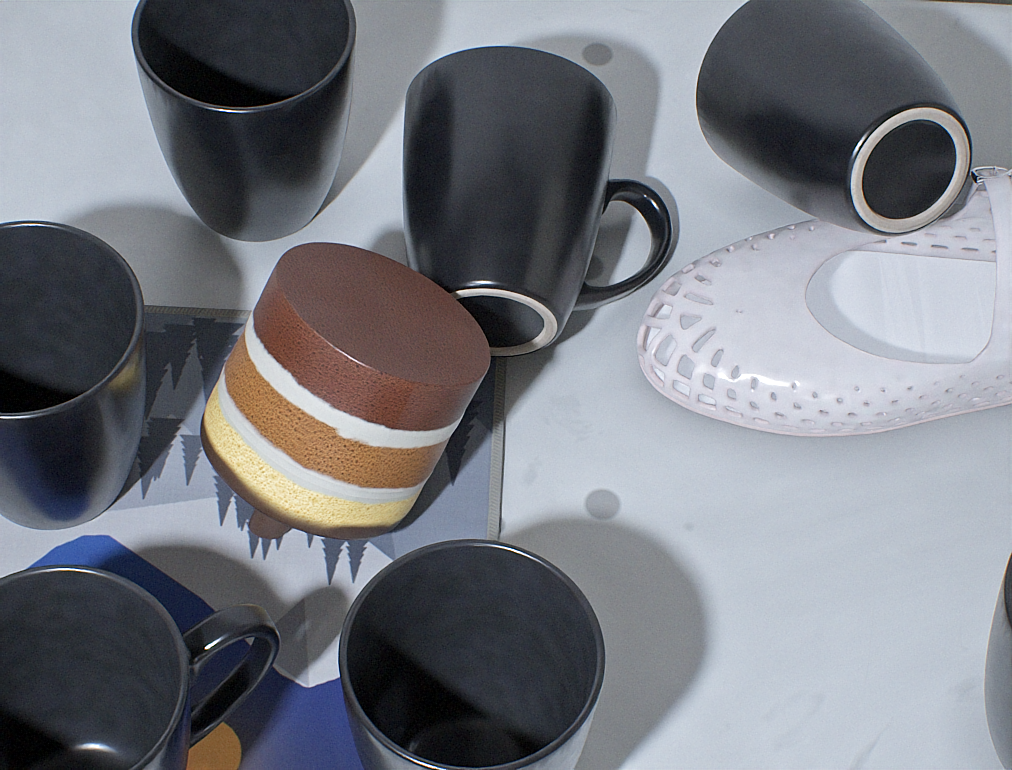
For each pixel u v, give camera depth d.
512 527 0.944
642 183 1.015
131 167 1.036
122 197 1.027
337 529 0.891
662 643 0.918
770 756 0.894
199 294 1.001
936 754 0.896
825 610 0.928
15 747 0.860
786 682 0.911
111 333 0.916
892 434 0.973
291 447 0.873
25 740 0.863
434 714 0.882
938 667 0.916
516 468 0.959
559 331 0.956
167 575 0.925
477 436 0.963
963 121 0.941
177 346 0.983
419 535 0.937
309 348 0.859
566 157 0.954
